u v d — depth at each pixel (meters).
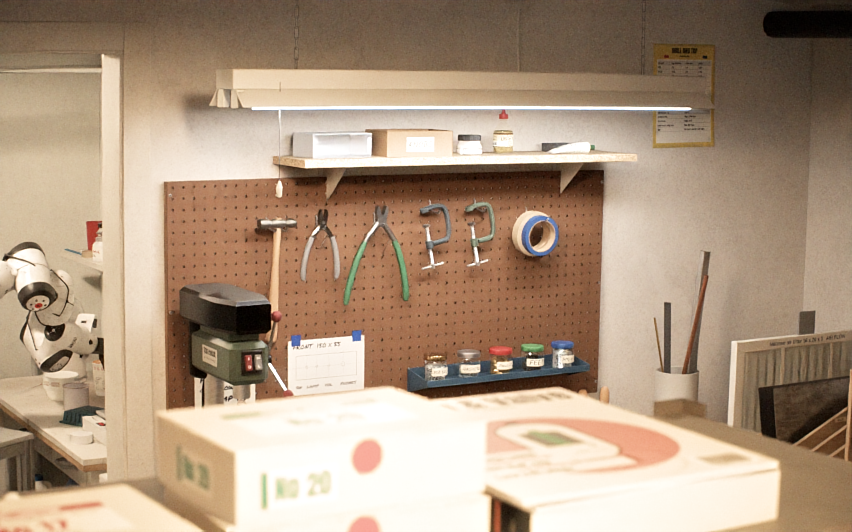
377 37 3.685
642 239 4.163
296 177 3.615
